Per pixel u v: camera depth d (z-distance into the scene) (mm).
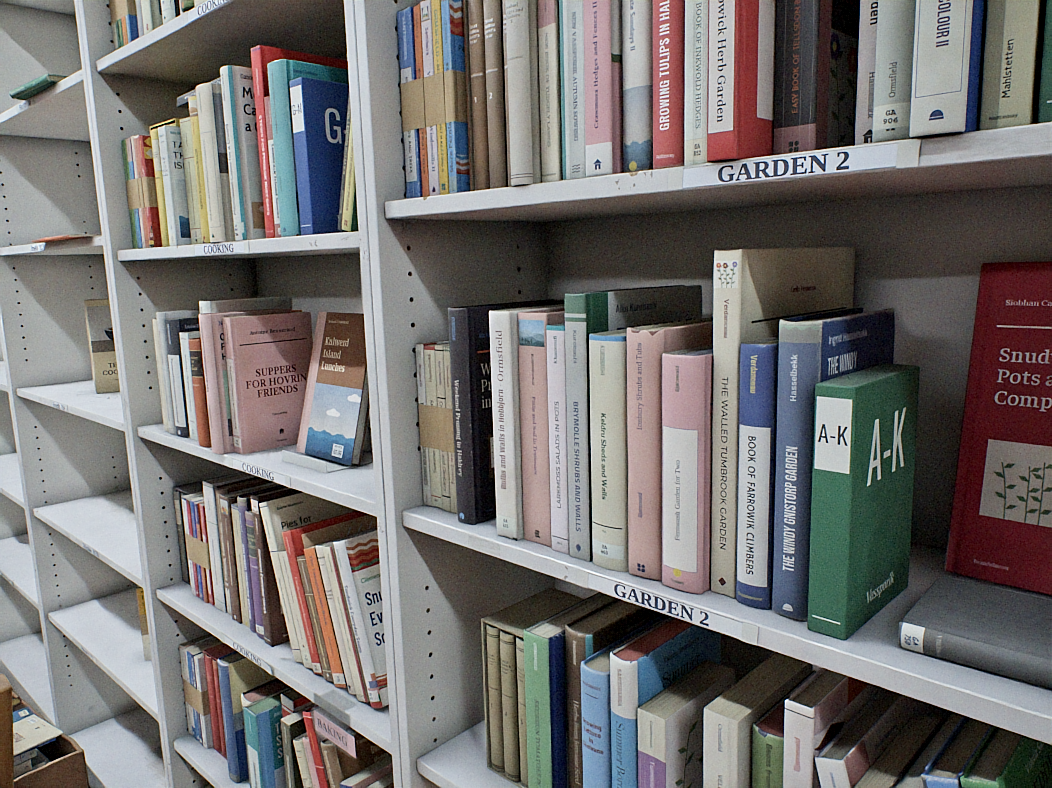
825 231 802
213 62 1330
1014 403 672
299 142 994
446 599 995
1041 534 654
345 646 1117
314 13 1088
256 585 1291
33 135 1976
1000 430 678
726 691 715
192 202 1272
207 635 1611
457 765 968
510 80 709
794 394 595
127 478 2248
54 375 2090
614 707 750
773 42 591
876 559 616
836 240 796
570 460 752
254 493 1327
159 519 1526
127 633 1998
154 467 1510
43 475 2095
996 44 466
